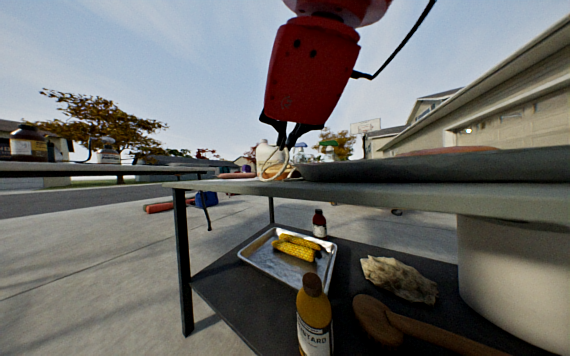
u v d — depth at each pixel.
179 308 0.422
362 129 5.268
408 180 0.138
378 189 0.094
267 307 0.278
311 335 0.185
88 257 0.715
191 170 0.892
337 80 0.132
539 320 0.202
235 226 1.079
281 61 0.117
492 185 0.096
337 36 0.104
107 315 0.407
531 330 0.207
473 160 0.109
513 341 0.212
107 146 0.848
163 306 0.430
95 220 1.356
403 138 6.970
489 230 0.234
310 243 0.470
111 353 0.318
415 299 0.278
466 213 0.069
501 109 2.740
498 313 0.230
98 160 0.813
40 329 0.375
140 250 0.767
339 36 0.104
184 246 0.349
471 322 0.240
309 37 0.103
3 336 0.361
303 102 0.149
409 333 0.207
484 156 0.106
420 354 0.200
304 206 1.648
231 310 0.275
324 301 0.200
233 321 0.254
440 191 0.078
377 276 0.342
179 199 0.344
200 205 1.711
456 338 0.192
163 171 0.785
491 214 0.065
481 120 3.242
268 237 0.562
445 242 0.748
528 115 2.411
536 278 0.202
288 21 0.103
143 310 0.419
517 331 0.216
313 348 0.184
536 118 2.312
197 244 0.814
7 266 0.660
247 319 0.257
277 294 0.308
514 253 0.214
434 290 0.290
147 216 1.437
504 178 0.106
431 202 0.076
